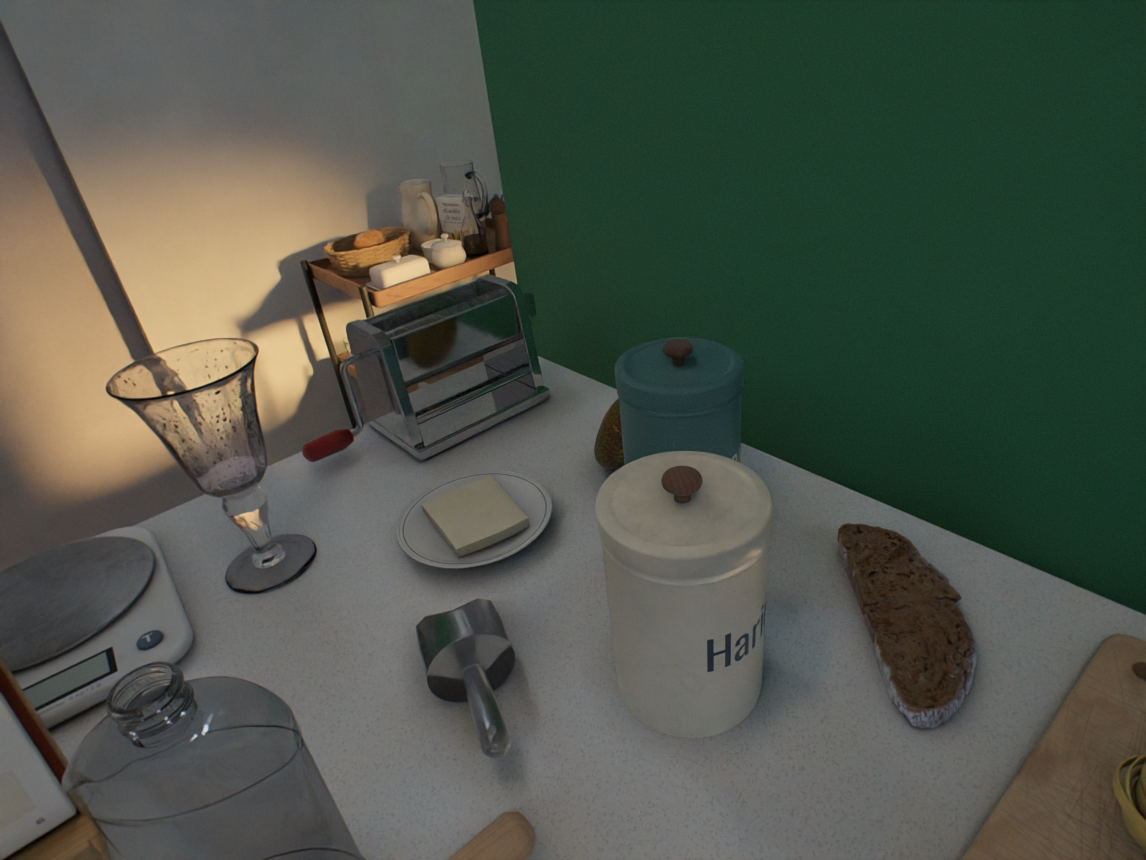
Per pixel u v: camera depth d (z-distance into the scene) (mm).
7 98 1591
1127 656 448
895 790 403
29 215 1685
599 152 903
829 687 466
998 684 456
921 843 378
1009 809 374
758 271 801
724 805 405
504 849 357
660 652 408
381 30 1994
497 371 883
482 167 2354
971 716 439
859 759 421
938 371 694
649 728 452
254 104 1844
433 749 453
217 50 1750
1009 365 642
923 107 603
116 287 1851
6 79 1579
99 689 501
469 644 458
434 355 739
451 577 591
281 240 2003
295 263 2050
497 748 412
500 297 775
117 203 1718
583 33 840
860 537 565
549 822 406
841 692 462
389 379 710
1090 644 476
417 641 534
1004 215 592
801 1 640
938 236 639
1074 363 601
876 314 716
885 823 388
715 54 725
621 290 984
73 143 1624
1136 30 484
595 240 980
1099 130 522
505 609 554
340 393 2284
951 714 435
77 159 1639
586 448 744
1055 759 395
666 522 388
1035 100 543
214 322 1957
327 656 529
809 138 689
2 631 550
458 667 463
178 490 2132
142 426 2005
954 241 631
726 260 827
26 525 1896
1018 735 425
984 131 577
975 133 582
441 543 619
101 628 546
